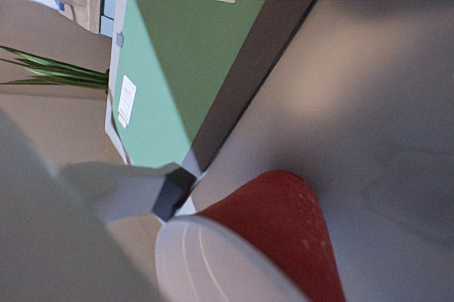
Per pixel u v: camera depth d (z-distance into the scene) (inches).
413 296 3.33
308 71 4.20
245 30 4.93
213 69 5.97
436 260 3.08
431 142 2.98
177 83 7.56
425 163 3.05
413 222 3.23
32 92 28.06
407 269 3.35
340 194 4.00
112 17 14.63
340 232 4.07
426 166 3.05
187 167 7.67
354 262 3.94
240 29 5.05
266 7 4.43
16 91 26.58
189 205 8.47
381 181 3.48
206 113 6.45
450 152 2.85
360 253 3.85
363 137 3.60
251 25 4.79
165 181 2.10
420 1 2.91
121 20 12.07
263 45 4.59
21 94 27.21
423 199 3.11
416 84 3.03
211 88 6.13
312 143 4.30
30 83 19.21
